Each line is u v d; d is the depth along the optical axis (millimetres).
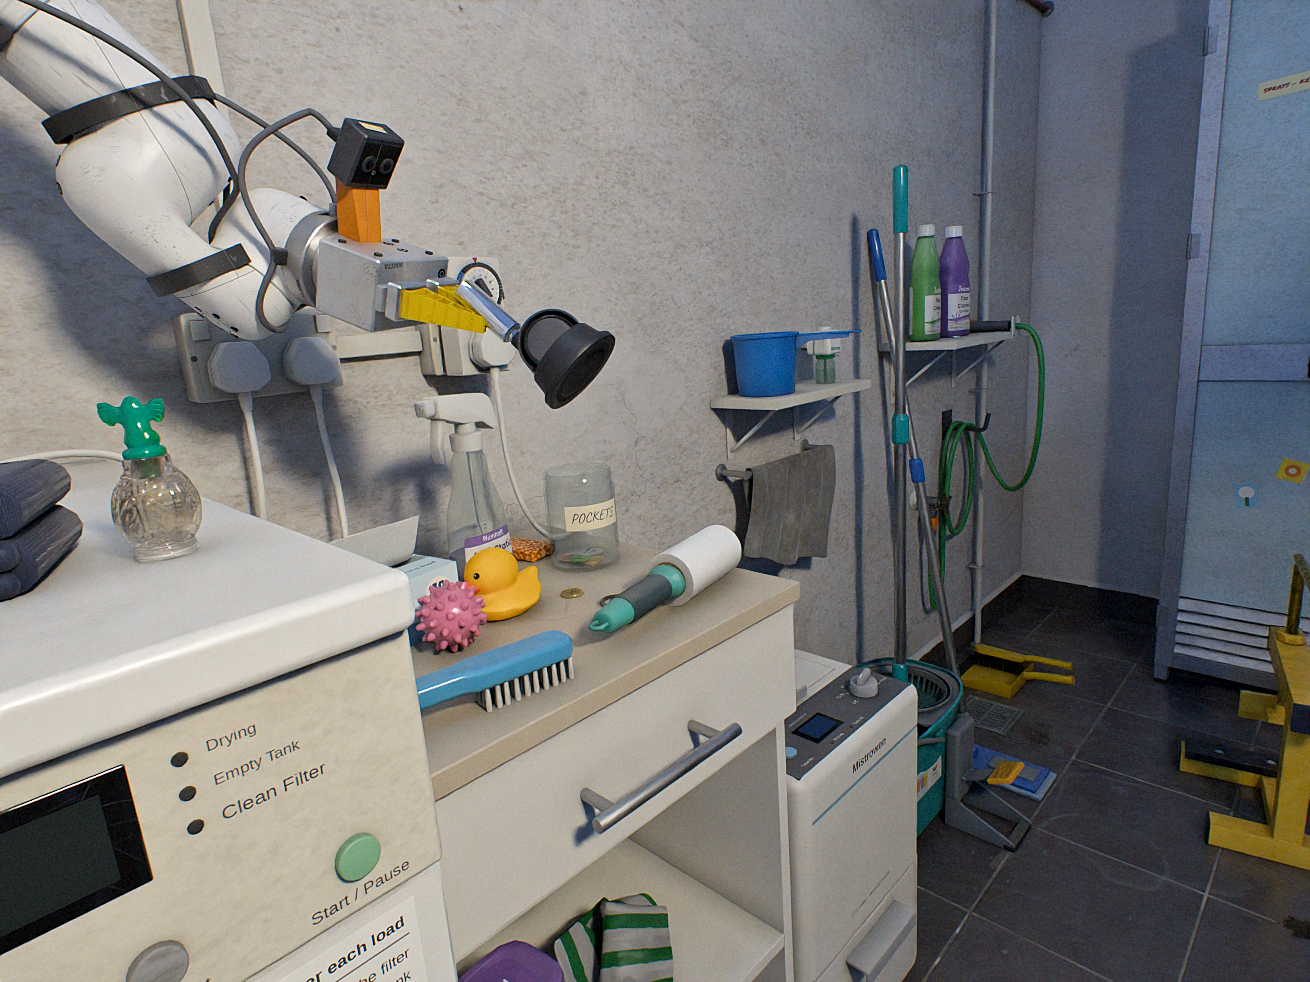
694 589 714
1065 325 2395
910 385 1893
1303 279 1662
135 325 715
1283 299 1692
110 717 216
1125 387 2315
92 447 701
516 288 1019
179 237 531
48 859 217
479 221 967
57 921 221
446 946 328
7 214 641
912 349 1693
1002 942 1266
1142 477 2334
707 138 1260
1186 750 1655
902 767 1076
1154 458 2301
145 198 512
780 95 1390
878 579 1877
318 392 786
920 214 1835
